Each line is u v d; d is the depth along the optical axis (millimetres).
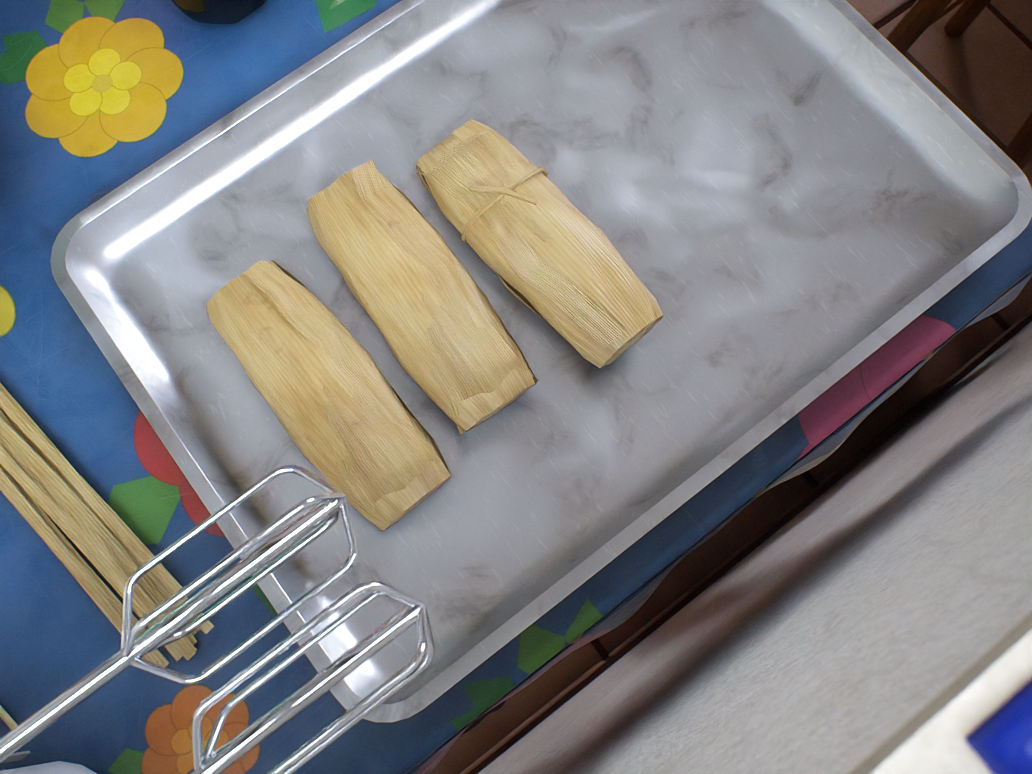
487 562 422
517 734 1042
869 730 184
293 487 434
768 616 454
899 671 206
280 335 424
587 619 416
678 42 493
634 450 434
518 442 437
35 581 427
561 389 443
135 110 493
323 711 408
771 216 464
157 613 269
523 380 425
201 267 466
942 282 430
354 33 476
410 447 411
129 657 283
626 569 421
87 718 410
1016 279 454
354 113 487
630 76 488
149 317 459
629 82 487
